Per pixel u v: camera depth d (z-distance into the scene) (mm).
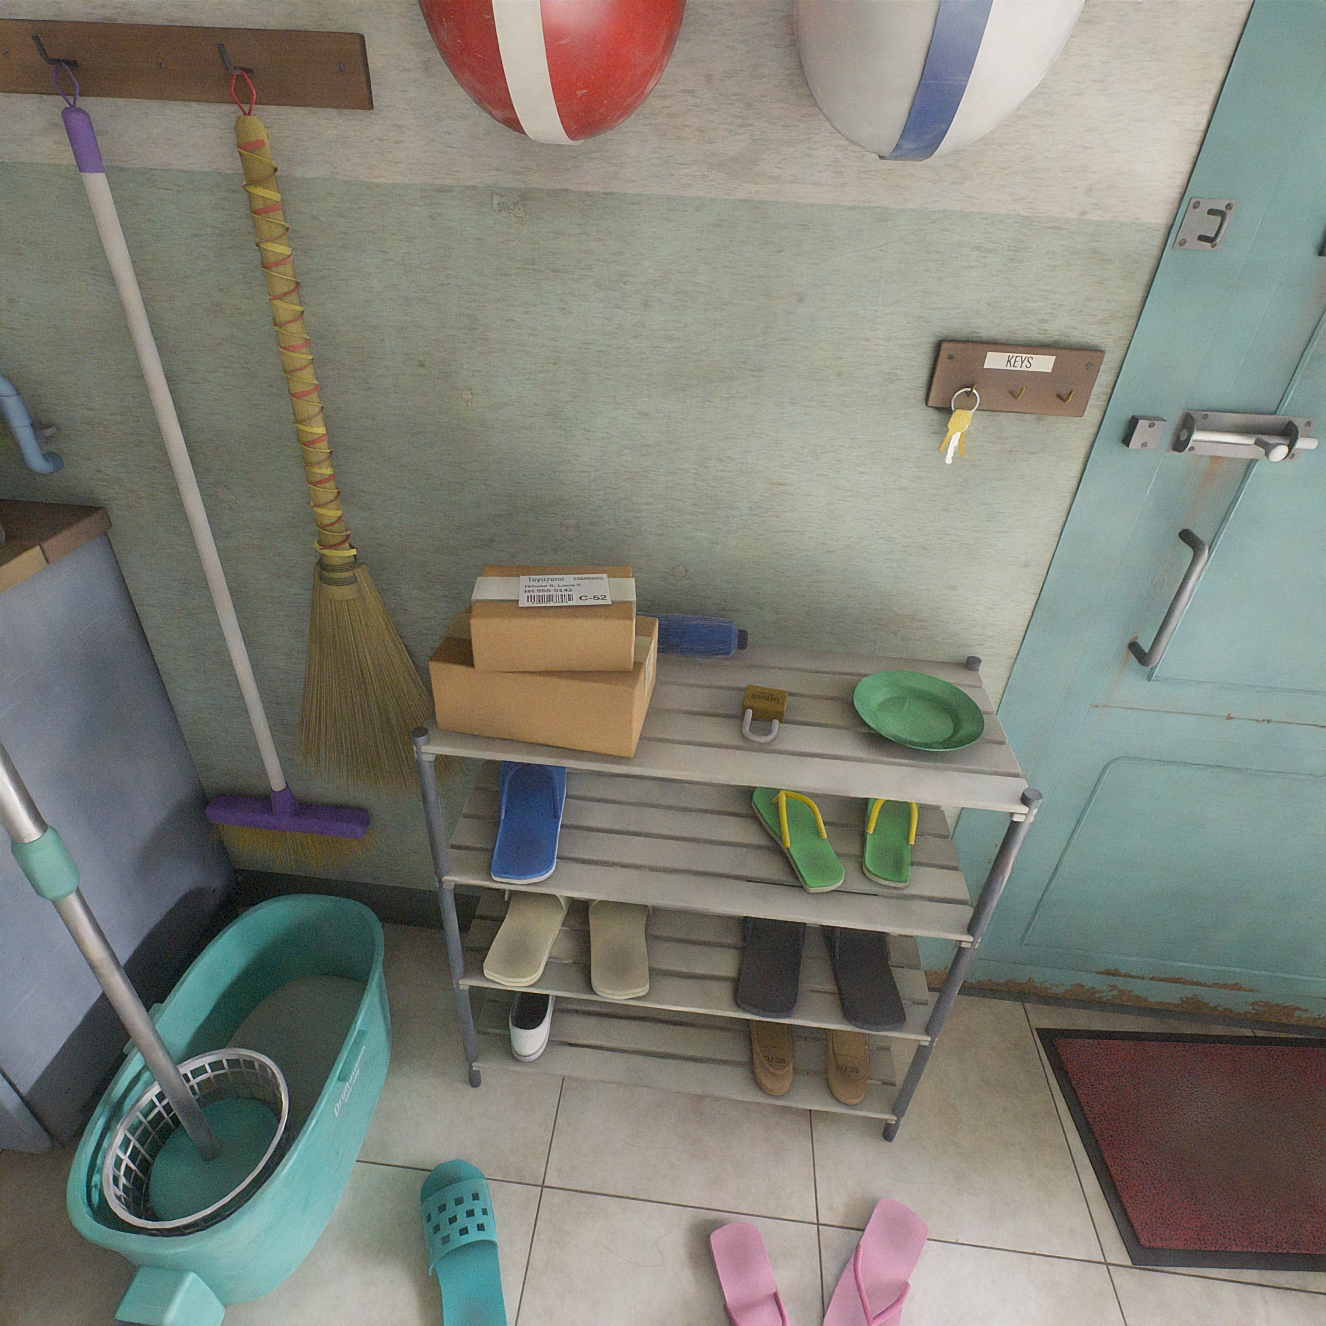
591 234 807
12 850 660
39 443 1004
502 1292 1007
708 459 924
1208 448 859
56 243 867
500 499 980
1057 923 1302
